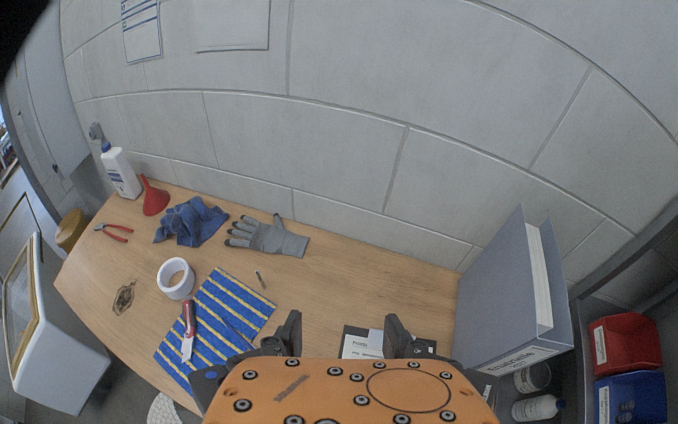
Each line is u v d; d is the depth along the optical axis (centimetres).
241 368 8.3
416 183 54.7
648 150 31.4
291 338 13.2
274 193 65.8
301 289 61.7
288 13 28.8
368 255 71.6
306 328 56.8
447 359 13.5
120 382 86.1
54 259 57.5
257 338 52.5
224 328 51.0
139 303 46.8
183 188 69.7
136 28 23.3
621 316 53.1
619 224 47.4
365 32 31.4
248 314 54.4
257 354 11.6
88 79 30.0
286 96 42.8
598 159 37.9
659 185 35.3
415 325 63.2
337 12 28.7
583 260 59.9
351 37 32.3
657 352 46.4
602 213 47.0
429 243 69.3
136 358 39.6
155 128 50.8
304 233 70.9
